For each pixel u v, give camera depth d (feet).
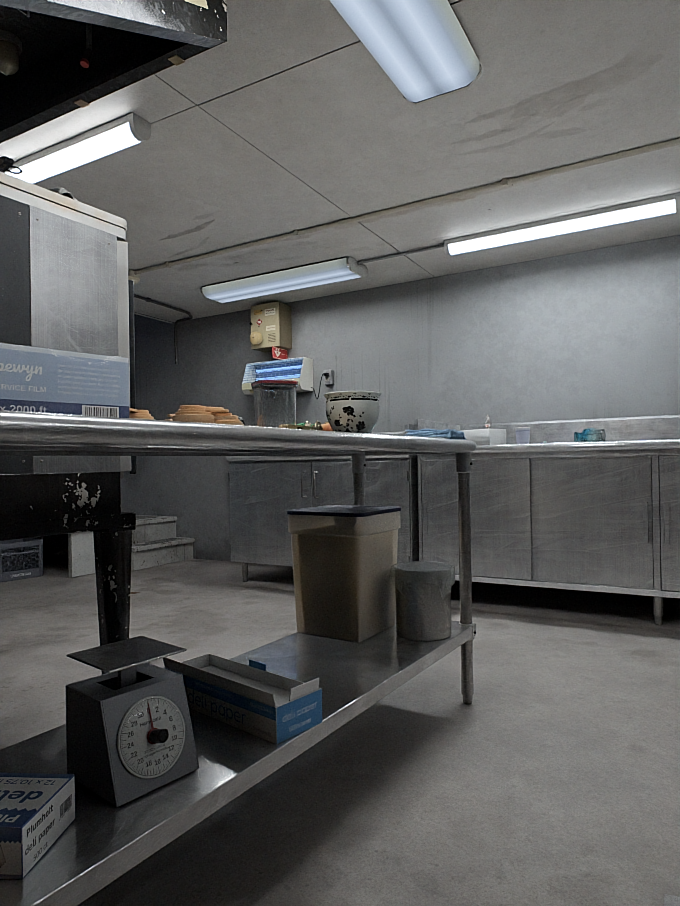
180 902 3.817
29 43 6.197
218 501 17.561
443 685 7.449
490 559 11.184
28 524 4.859
